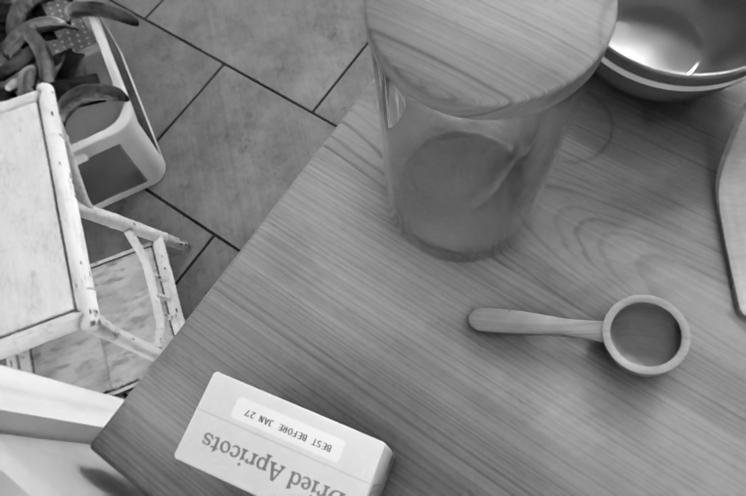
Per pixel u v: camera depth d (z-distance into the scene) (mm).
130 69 1631
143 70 1626
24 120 848
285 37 1633
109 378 1173
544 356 373
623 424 355
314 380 377
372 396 371
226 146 1519
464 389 369
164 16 1691
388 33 244
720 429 350
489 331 373
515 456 353
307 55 1606
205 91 1587
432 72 235
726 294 379
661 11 453
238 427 257
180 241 1365
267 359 384
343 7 1657
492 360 374
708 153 415
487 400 365
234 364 385
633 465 346
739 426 350
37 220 786
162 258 1251
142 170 1417
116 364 1182
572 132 429
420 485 350
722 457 344
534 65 233
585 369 368
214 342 391
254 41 1636
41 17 1355
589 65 232
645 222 400
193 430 258
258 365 383
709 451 346
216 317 397
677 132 423
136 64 1635
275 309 396
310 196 425
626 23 451
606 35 236
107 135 1230
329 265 405
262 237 416
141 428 374
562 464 349
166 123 1558
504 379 369
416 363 377
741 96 430
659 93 388
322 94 1557
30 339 726
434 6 246
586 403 361
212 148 1520
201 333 394
